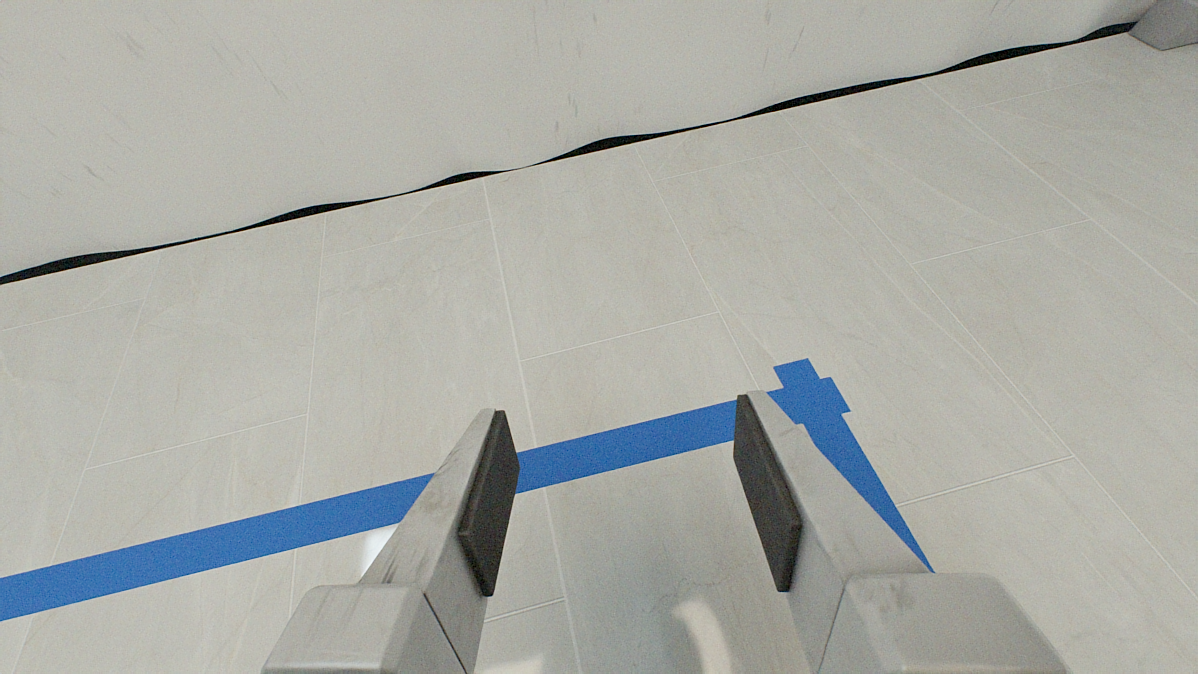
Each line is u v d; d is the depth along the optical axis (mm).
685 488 243
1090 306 280
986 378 262
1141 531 216
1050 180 338
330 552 241
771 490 76
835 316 291
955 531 222
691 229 342
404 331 313
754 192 357
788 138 388
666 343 291
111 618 232
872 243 320
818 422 256
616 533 234
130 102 293
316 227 377
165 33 273
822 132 388
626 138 497
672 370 281
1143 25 415
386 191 387
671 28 334
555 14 312
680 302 307
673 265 325
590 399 275
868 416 255
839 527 63
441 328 312
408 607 57
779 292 305
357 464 265
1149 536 214
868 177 355
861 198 344
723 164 377
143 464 276
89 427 293
